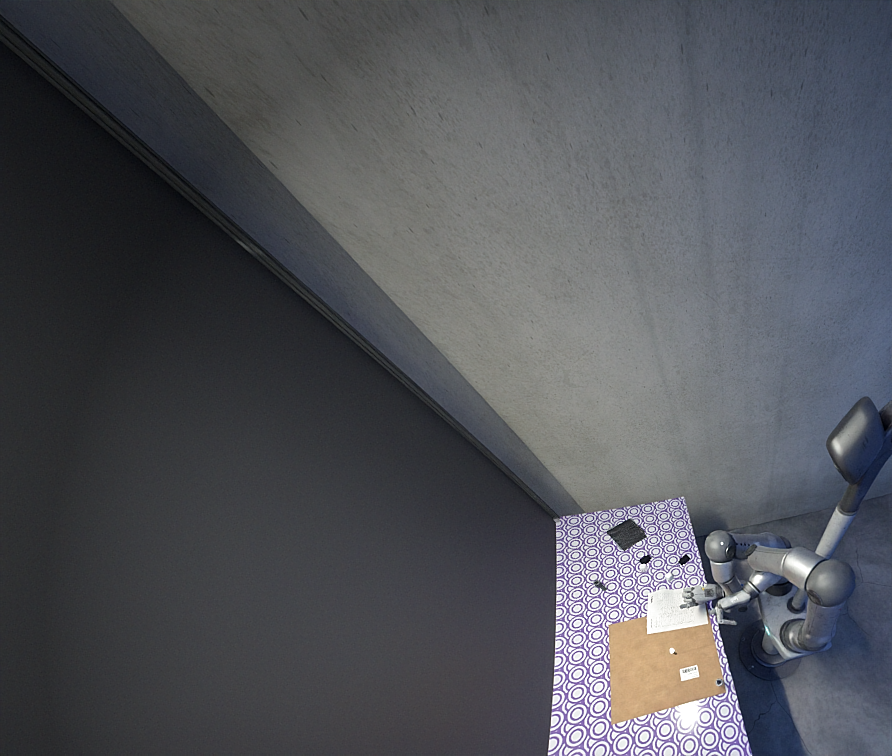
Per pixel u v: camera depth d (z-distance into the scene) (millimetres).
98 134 586
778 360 1257
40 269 479
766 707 1601
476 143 840
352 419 641
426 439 756
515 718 706
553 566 1042
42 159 531
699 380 1230
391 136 836
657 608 973
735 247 999
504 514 889
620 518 1181
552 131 839
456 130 832
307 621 481
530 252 934
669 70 827
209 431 498
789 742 1518
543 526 1064
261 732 431
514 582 829
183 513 451
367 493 600
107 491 428
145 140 709
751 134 897
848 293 1173
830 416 1560
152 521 436
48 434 424
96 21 750
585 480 1499
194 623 425
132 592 410
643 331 1076
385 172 861
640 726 806
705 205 936
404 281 961
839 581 384
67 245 504
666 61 822
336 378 656
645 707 826
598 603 992
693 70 834
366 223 904
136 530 427
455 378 1067
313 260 842
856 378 1434
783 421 1497
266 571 473
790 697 1628
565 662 892
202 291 573
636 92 831
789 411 1460
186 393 502
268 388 568
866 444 350
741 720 815
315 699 464
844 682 1672
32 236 489
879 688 1658
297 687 457
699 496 1799
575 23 787
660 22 802
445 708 580
